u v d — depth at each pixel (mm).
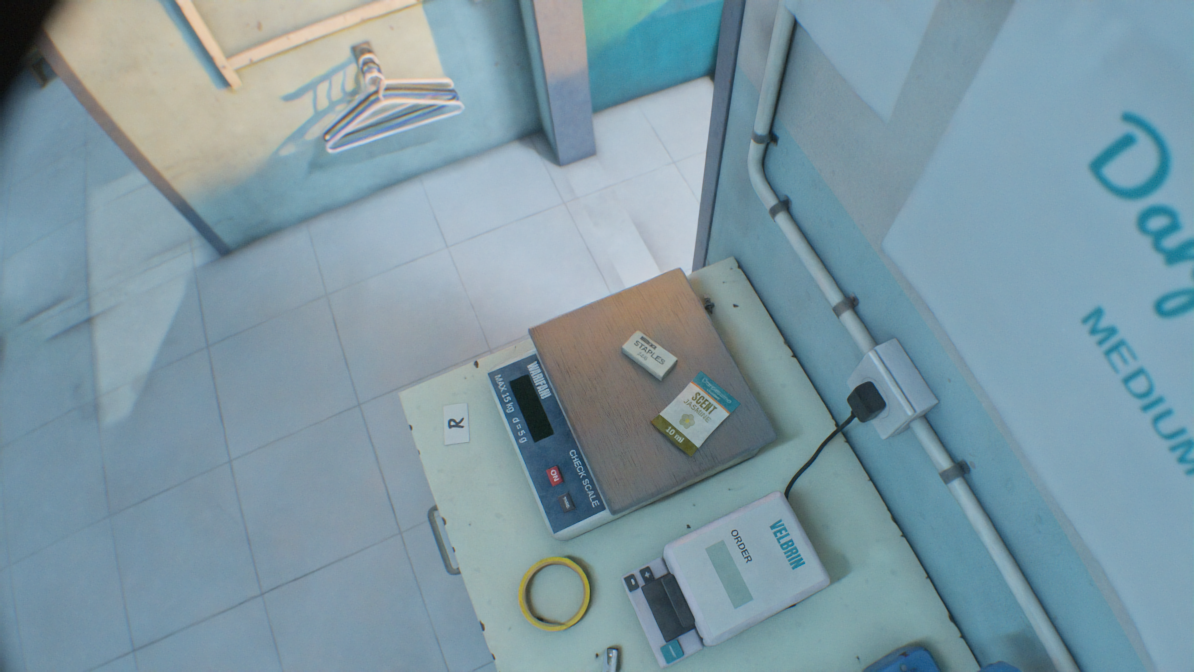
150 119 1445
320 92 1634
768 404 917
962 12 425
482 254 1948
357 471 1686
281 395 1764
